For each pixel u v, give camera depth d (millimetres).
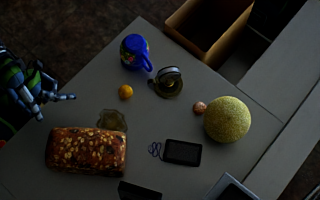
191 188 1332
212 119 1301
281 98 1472
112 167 1240
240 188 1176
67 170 1282
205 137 1403
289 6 1817
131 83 1472
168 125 1415
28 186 1310
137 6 2640
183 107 1444
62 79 2416
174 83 1465
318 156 2287
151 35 1554
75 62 2463
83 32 2548
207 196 1164
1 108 2322
